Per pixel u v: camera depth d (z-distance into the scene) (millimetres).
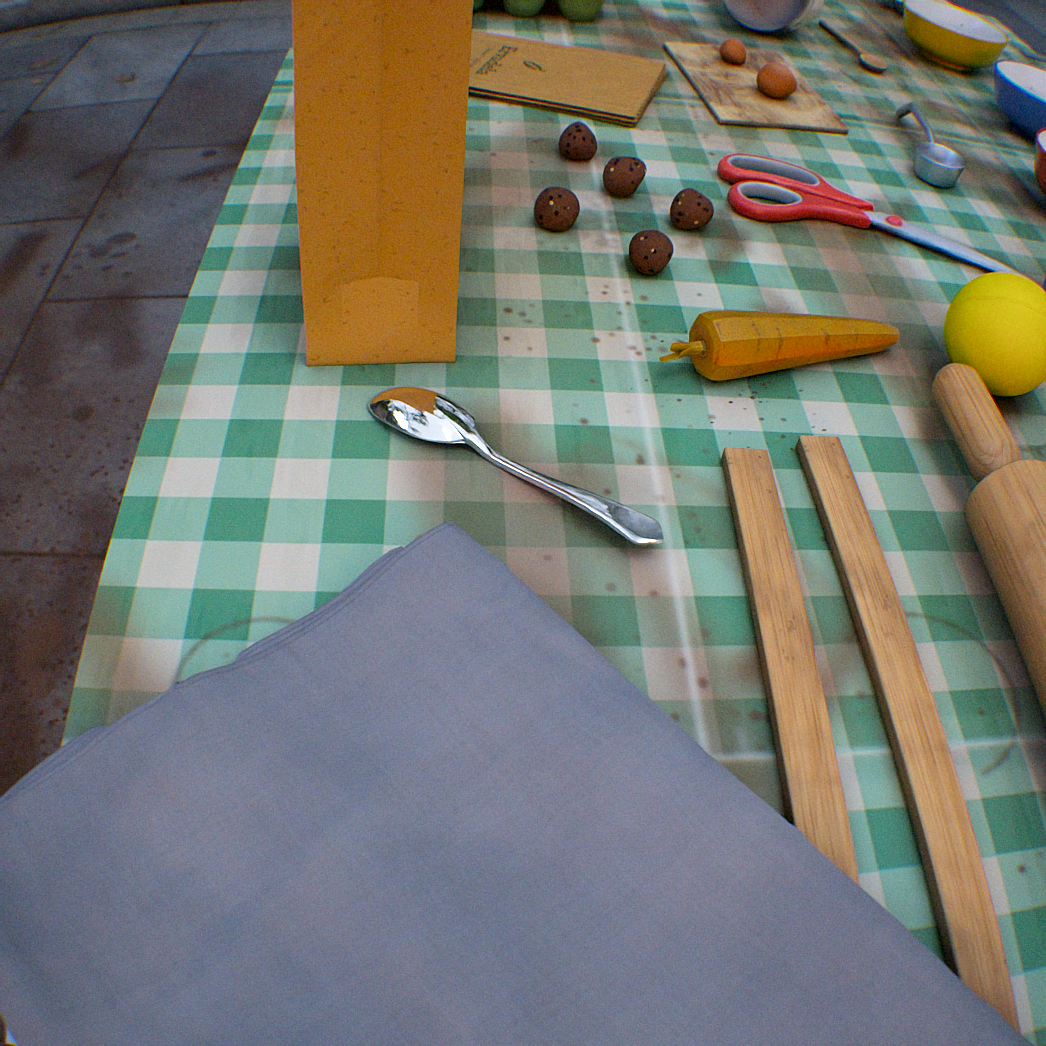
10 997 245
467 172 617
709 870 303
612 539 417
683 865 305
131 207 1905
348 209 425
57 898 280
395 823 311
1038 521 382
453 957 279
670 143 671
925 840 324
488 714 339
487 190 603
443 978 274
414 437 449
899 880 321
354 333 469
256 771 316
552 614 364
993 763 355
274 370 473
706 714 363
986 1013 266
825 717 356
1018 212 671
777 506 427
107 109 2240
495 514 421
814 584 410
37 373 1537
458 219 429
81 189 1954
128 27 2670
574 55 754
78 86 2353
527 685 342
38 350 1578
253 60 2459
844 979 278
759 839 308
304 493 420
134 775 310
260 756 320
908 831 335
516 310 519
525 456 446
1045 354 467
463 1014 268
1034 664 362
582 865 309
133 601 375
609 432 461
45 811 301
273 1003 269
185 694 331
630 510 413
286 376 470
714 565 412
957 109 801
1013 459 423
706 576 408
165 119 2194
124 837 299
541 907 299
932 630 398
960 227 638
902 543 430
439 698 345
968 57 850
